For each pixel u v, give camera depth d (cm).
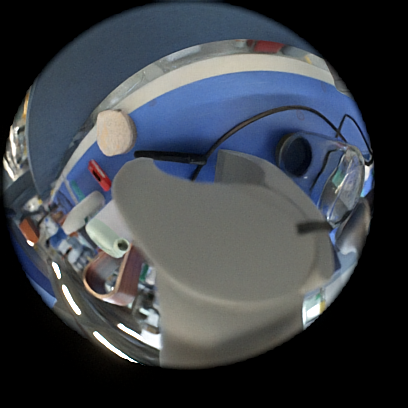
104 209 22.2
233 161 8.4
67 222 16.8
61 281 237.9
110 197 27.9
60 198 51.0
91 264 21.0
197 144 16.7
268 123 12.6
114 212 22.1
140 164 6.6
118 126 14.2
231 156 8.5
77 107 6.2
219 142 15.2
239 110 12.9
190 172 19.2
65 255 46.7
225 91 12.0
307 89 6.8
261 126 13.1
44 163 9.1
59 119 5.3
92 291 13.2
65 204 51.8
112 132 14.2
